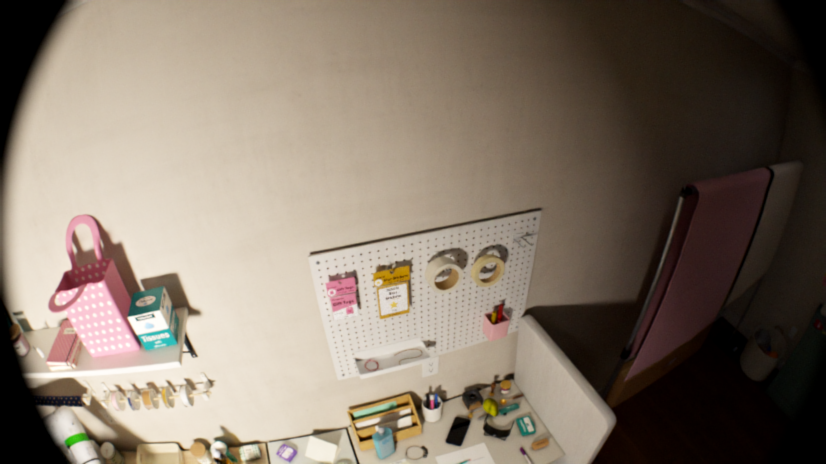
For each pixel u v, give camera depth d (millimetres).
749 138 1739
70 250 738
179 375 1131
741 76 1452
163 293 886
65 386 940
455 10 902
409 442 1478
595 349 2010
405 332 1353
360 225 1116
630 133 1320
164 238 908
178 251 942
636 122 1306
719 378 2323
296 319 1194
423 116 1024
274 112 879
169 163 827
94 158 720
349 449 1446
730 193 1228
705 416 2049
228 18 719
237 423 1340
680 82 1297
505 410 1594
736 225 1407
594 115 1219
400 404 1551
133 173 793
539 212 1303
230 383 1227
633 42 1127
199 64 746
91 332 744
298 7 770
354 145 997
